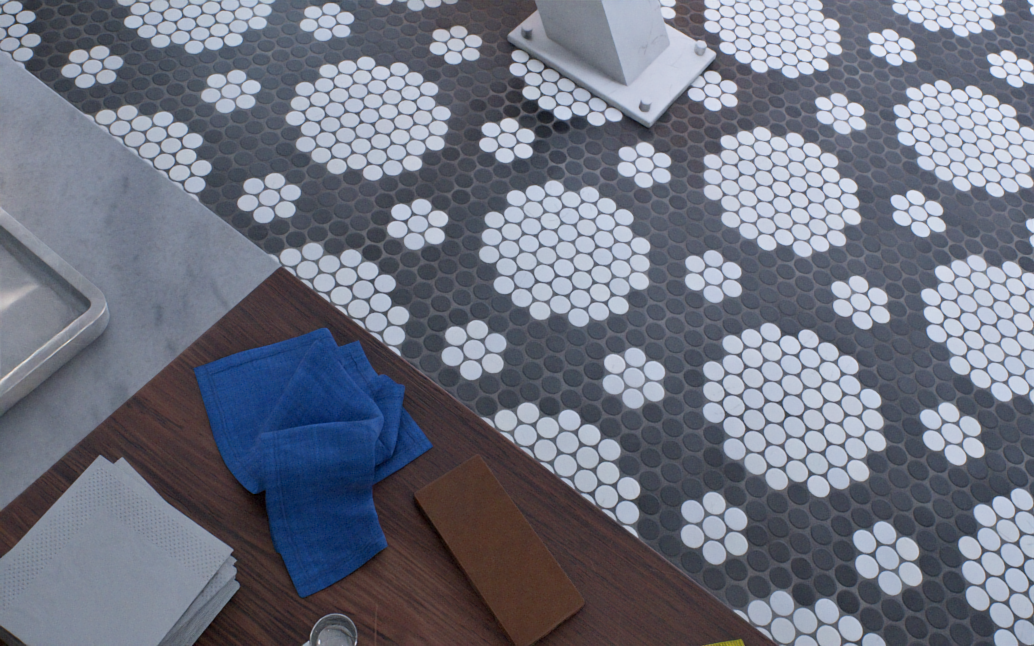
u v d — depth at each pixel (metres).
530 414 2.054
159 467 0.857
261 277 0.977
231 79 2.489
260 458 0.854
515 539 0.844
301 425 0.856
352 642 0.789
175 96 2.438
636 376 2.133
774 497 2.009
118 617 0.738
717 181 2.473
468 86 2.565
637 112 2.550
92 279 0.955
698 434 2.070
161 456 0.863
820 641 1.854
